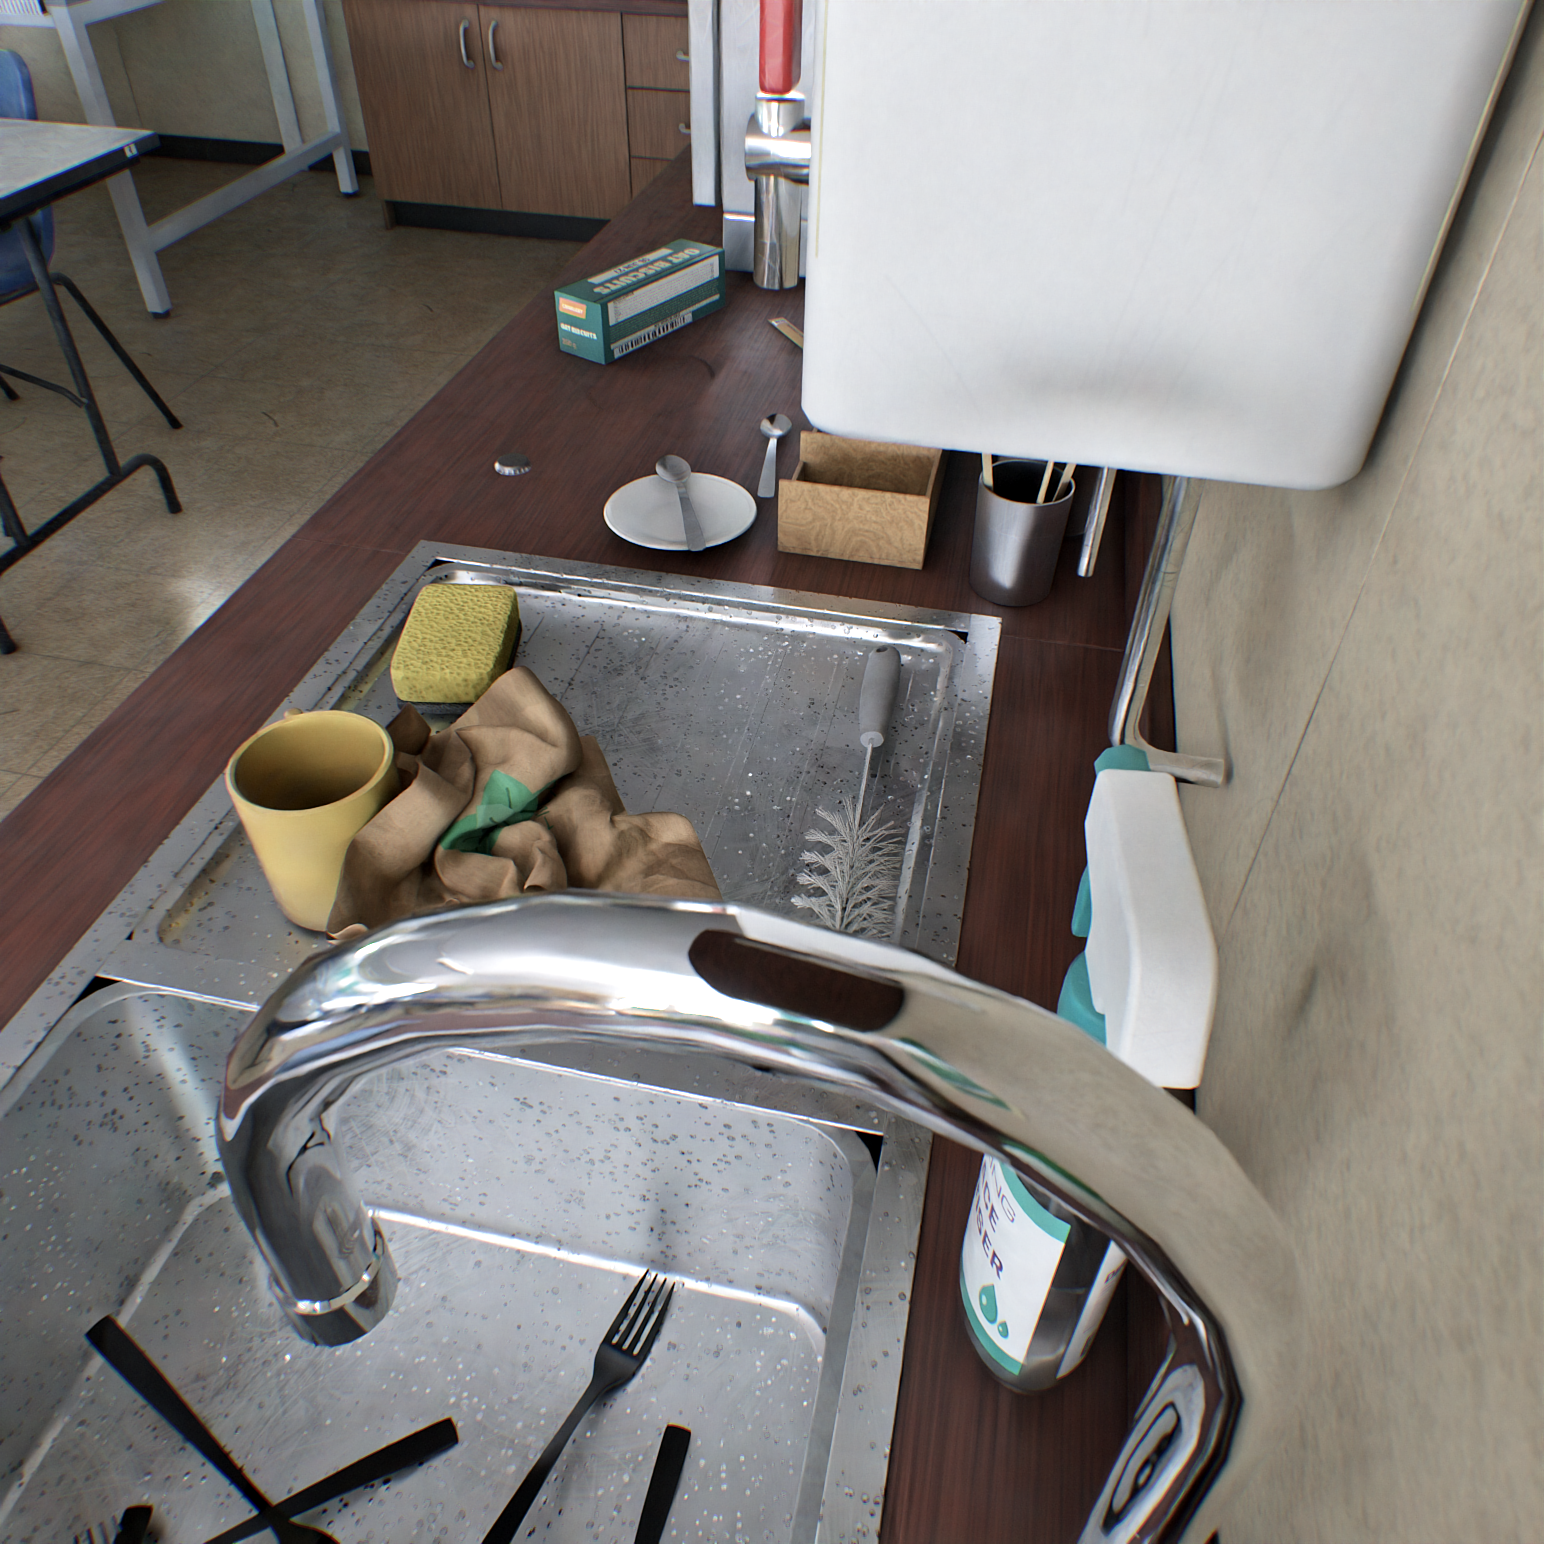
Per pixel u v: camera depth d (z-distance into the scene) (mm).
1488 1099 247
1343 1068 333
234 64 4472
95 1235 627
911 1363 473
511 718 700
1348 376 363
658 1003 169
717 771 754
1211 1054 483
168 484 2637
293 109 4519
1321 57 314
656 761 760
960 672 815
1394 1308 276
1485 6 301
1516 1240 228
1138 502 894
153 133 2316
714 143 1271
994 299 371
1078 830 702
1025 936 640
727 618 876
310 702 777
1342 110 321
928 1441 452
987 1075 166
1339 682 391
